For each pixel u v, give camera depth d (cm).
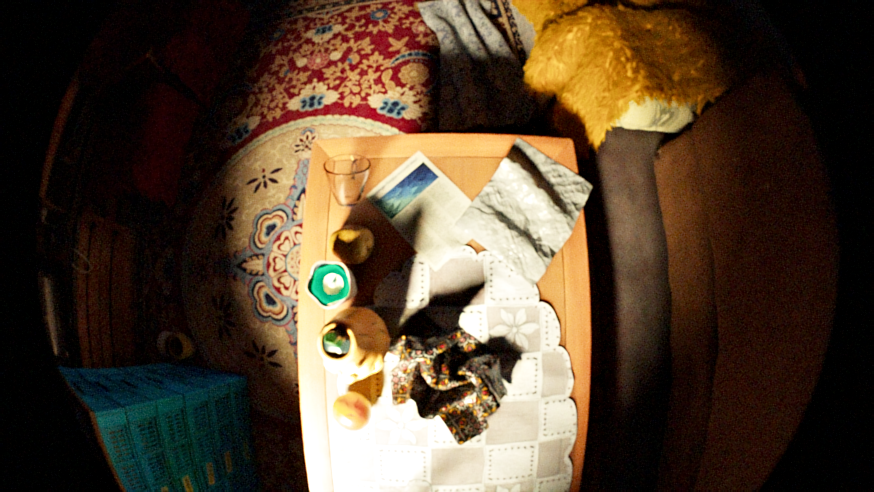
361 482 54.1
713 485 36.4
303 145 123.3
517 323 60.8
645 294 74.3
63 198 74.2
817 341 21.3
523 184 63.8
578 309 61.4
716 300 50.9
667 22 56.6
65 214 72.4
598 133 73.0
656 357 71.3
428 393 56.1
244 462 89.0
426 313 61.5
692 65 54.5
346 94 128.0
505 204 65.4
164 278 112.4
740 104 42.6
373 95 127.7
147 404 50.9
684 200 63.2
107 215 106.8
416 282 62.3
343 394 53.7
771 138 35.1
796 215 30.4
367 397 58.3
